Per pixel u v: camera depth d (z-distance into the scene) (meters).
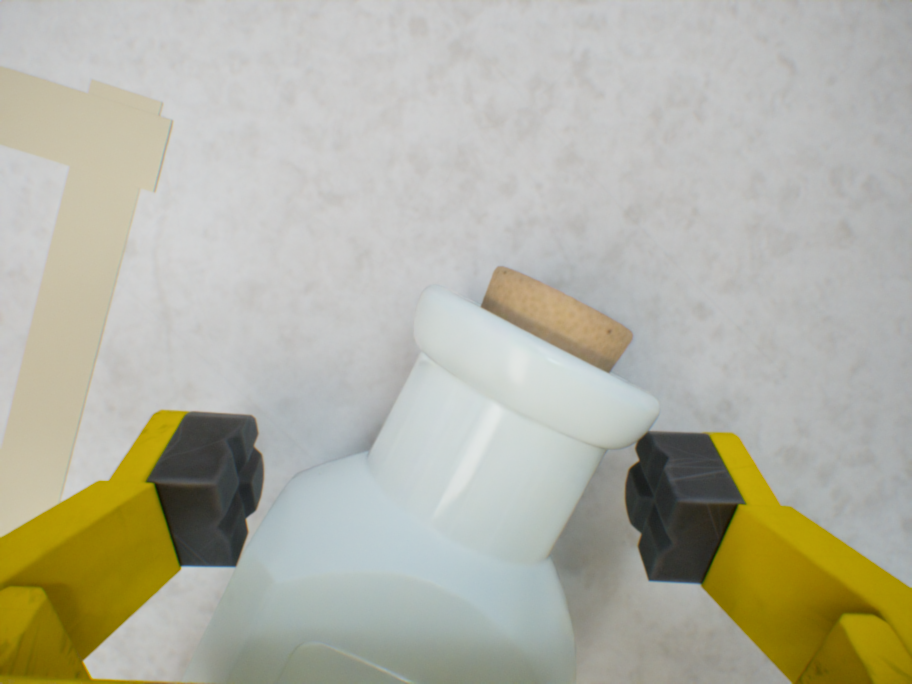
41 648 0.061
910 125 0.110
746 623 0.083
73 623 0.073
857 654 0.061
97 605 0.076
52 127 0.109
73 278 0.112
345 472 0.091
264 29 0.107
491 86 0.109
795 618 0.076
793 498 0.119
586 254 0.113
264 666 0.077
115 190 0.110
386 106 0.109
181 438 0.085
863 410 0.117
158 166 0.110
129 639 0.121
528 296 0.083
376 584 0.076
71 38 0.107
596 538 0.119
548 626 0.083
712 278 0.113
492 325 0.075
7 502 0.117
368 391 0.115
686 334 0.115
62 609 0.071
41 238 0.112
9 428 0.116
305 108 0.109
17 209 0.111
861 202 0.112
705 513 0.081
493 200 0.111
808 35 0.108
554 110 0.109
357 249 0.112
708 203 0.112
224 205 0.111
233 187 0.111
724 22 0.108
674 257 0.113
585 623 0.121
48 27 0.107
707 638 0.122
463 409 0.080
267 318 0.114
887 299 0.114
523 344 0.074
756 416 0.117
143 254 0.112
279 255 0.112
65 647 0.065
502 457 0.078
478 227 0.112
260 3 0.107
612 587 0.121
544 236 0.112
